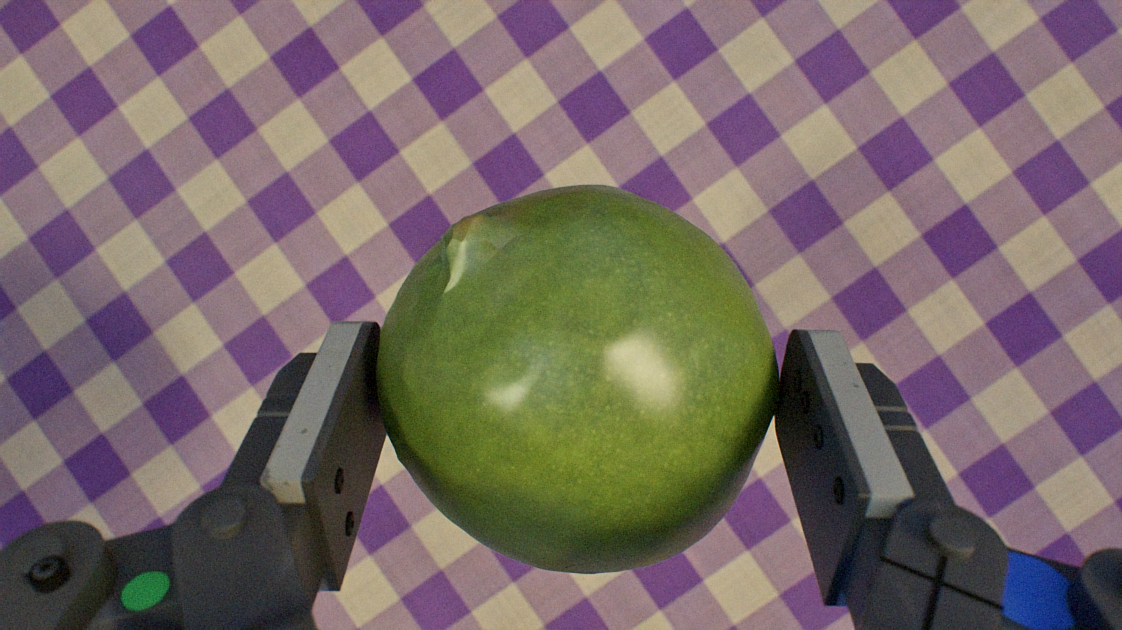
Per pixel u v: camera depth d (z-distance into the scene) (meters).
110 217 0.463
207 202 0.460
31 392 0.467
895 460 0.100
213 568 0.086
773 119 0.441
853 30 0.438
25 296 0.467
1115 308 0.431
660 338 0.106
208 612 0.082
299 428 0.106
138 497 0.464
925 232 0.437
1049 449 0.434
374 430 0.128
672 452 0.108
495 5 0.449
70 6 0.463
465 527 0.119
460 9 0.450
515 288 0.107
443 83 0.451
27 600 0.083
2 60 0.466
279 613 0.082
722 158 0.443
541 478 0.106
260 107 0.457
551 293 0.105
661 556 0.122
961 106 0.435
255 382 0.459
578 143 0.447
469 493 0.111
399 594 0.456
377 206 0.454
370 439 0.126
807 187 0.440
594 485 0.106
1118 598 0.083
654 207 0.121
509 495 0.108
